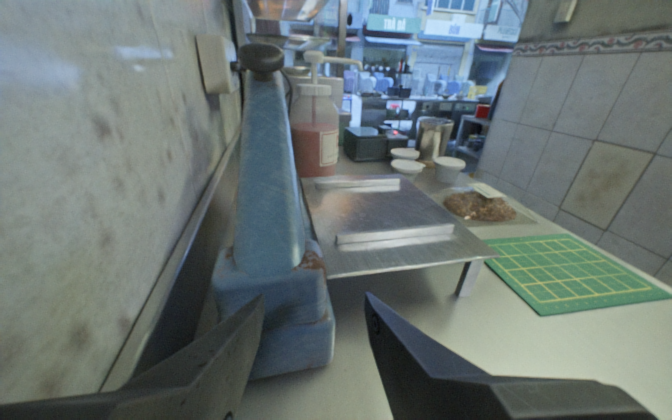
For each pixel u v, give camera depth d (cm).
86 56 14.1
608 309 27.7
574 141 147.1
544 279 31.0
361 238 26.0
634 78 120.9
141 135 19.2
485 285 30.1
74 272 12.2
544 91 161.3
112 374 13.3
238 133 62.0
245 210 17.8
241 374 9.1
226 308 15.2
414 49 1478.2
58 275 11.3
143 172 19.1
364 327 24.5
